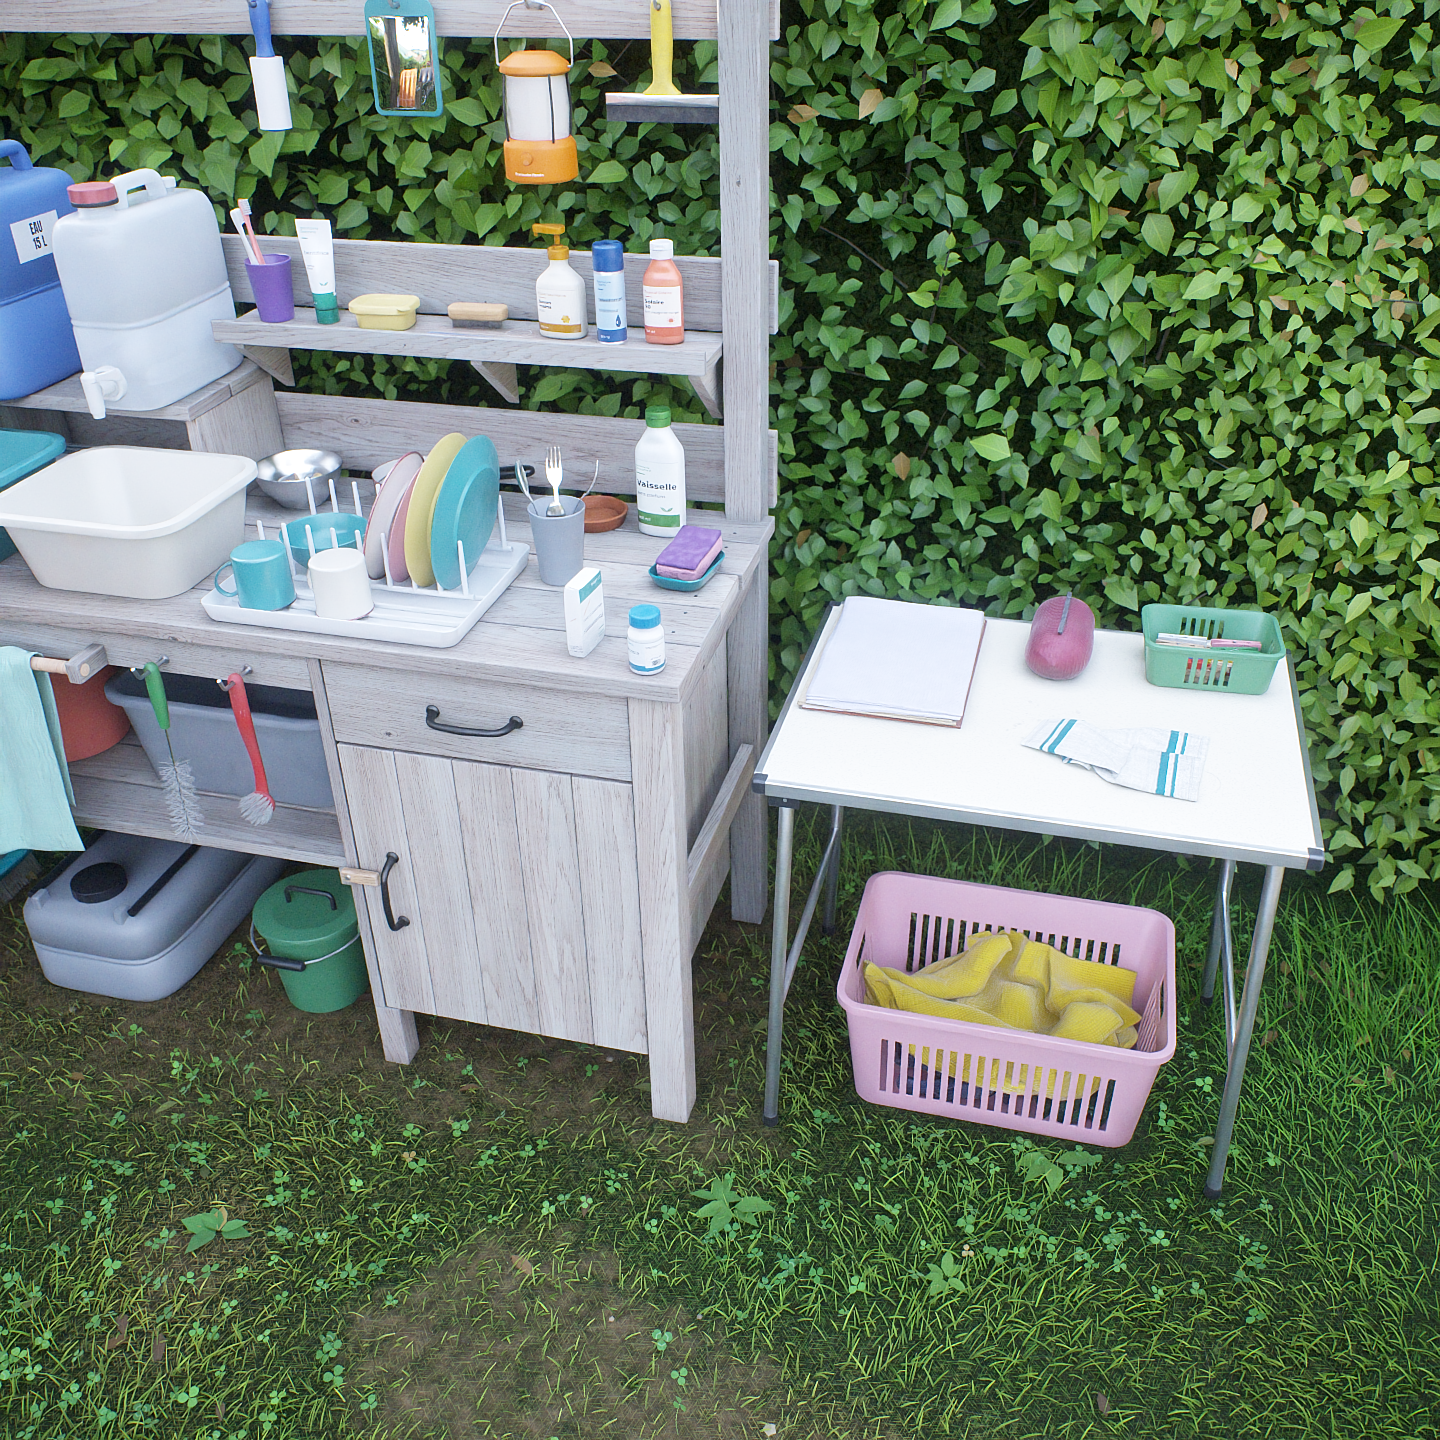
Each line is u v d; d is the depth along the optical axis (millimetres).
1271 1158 2209
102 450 2246
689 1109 2300
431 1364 1936
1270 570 2333
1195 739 1974
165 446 2578
